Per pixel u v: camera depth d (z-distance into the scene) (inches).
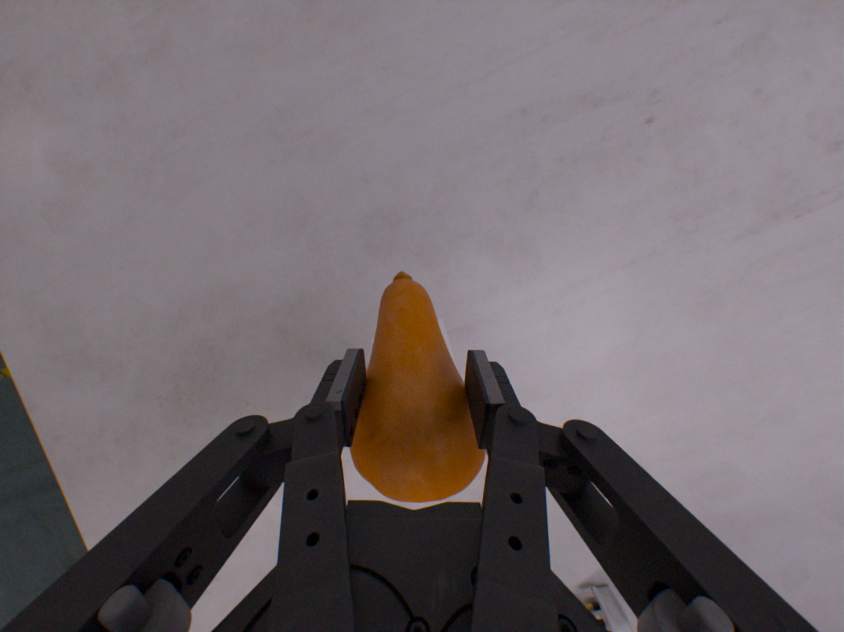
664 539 2.34
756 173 12.02
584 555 13.97
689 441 13.16
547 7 12.03
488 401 3.82
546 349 13.25
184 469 2.87
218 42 13.09
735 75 11.77
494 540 2.14
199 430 14.84
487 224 12.95
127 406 15.01
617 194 12.46
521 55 12.25
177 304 14.33
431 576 2.14
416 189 13.03
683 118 12.03
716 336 12.68
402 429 4.42
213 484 2.73
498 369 4.74
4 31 13.74
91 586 2.05
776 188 12.02
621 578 2.74
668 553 2.28
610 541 2.81
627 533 2.62
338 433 3.74
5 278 14.86
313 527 2.21
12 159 14.27
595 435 3.20
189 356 14.52
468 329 13.42
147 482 15.32
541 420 13.55
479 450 4.85
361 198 13.24
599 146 12.35
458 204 12.96
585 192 12.54
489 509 2.34
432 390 4.81
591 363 13.16
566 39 12.08
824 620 13.43
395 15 12.46
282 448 3.33
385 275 13.47
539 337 13.22
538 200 12.71
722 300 12.54
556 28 12.07
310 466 2.68
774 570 13.39
